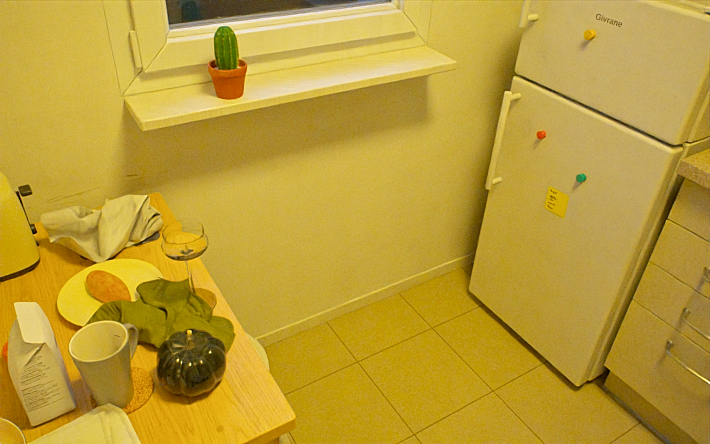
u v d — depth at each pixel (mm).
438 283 2352
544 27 1611
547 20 1596
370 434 1760
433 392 1900
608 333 1794
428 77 1806
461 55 1833
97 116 1324
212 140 1514
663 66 1351
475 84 1934
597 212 1627
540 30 1626
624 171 1517
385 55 1645
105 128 1348
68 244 1221
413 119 1864
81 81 1267
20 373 831
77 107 1291
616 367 1789
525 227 1891
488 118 2059
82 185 1389
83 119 1311
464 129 2020
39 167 1313
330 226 1912
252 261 1807
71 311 1094
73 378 981
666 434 1774
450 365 1998
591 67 1517
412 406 1851
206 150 1520
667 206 1530
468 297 2290
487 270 2123
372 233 2042
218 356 944
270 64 1491
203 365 923
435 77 1821
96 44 1245
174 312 1061
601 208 1611
